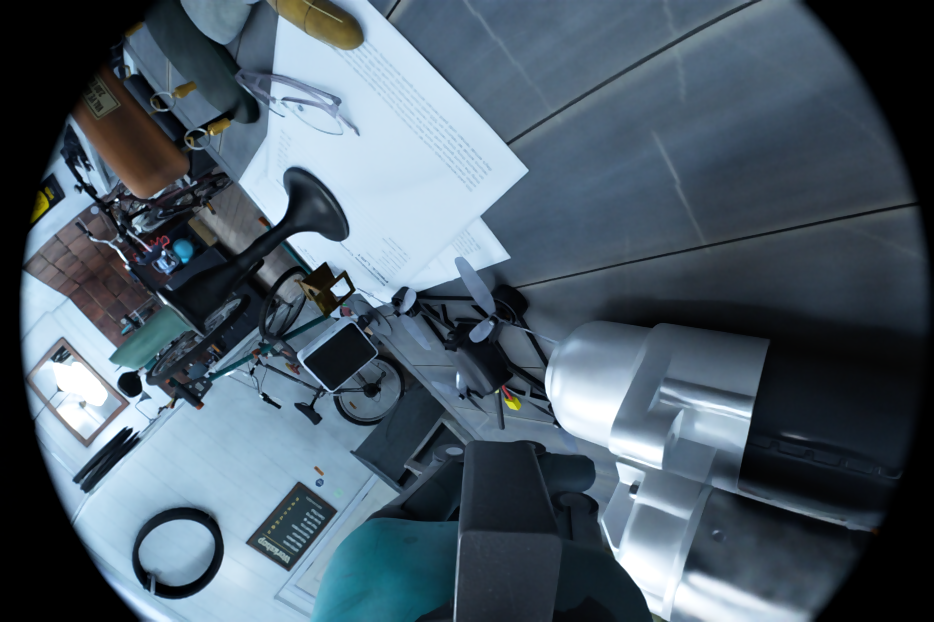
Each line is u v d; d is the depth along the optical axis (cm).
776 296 20.4
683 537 15.5
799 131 14.6
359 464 371.7
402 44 22.4
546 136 21.8
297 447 340.2
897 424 14.1
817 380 17.1
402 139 28.1
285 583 319.0
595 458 48.8
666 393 20.1
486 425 63.6
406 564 7.3
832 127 13.6
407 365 64.7
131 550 253.3
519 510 5.7
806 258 18.0
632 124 18.7
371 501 374.8
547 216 25.9
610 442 19.6
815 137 14.3
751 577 13.4
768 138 15.5
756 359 18.9
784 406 17.3
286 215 39.9
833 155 14.3
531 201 25.8
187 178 62.5
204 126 35.2
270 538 316.4
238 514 305.2
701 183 18.7
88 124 27.7
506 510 5.6
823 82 12.7
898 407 14.4
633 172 20.4
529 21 17.7
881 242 15.1
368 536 8.3
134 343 30.7
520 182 25.2
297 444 340.5
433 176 29.2
